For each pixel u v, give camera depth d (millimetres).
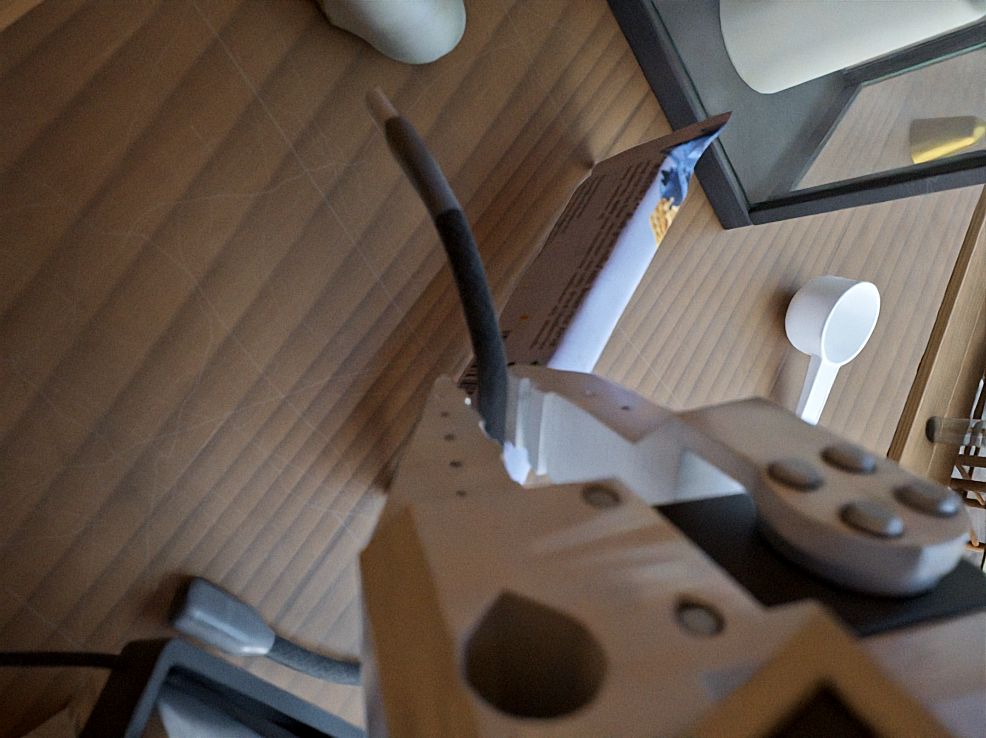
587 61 251
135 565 161
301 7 183
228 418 174
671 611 58
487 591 59
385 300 201
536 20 235
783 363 341
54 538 151
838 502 70
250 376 177
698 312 296
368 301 198
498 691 64
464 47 217
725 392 310
